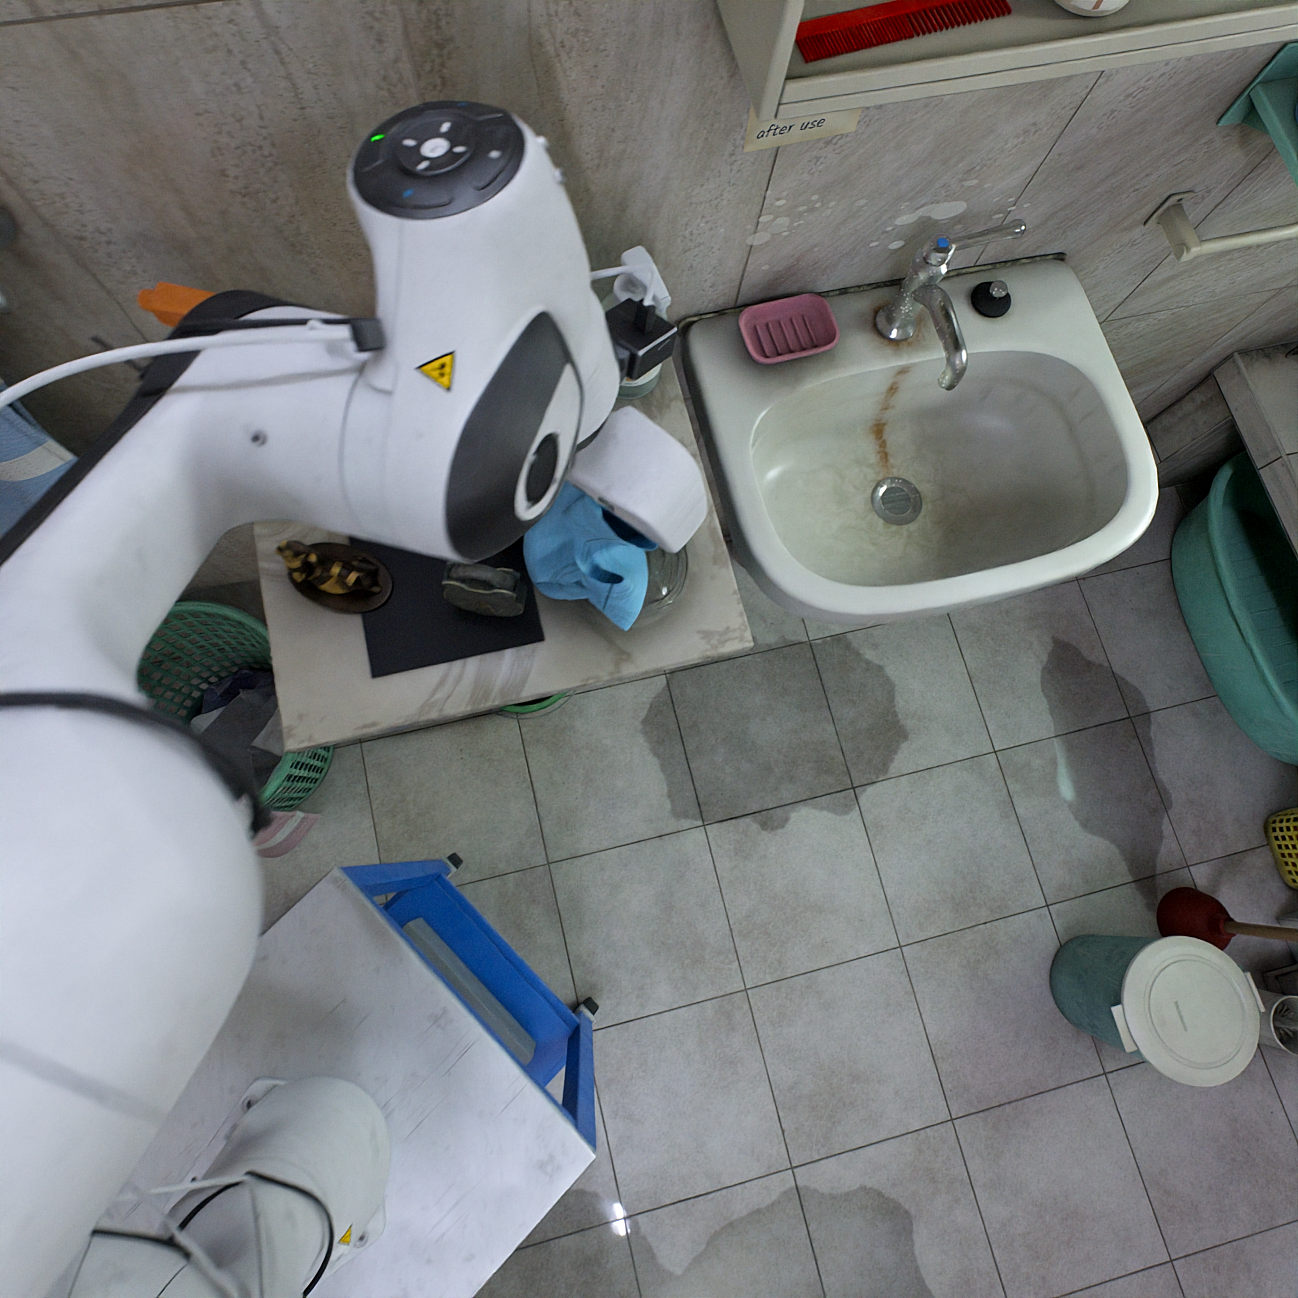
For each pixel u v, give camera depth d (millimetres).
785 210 809
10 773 195
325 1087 777
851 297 958
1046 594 1762
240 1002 808
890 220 861
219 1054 795
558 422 354
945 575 1015
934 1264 1427
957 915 1581
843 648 1706
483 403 319
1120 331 1238
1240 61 763
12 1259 169
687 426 881
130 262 678
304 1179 630
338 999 814
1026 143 797
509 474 329
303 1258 578
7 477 750
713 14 591
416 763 1599
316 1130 703
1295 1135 1514
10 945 174
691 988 1522
